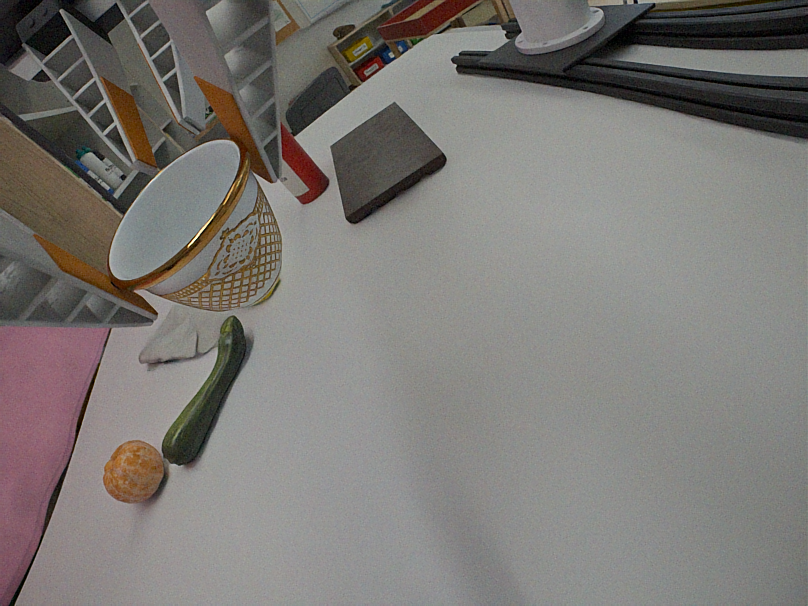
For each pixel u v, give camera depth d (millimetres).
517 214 340
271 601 228
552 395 227
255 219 127
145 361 552
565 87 429
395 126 569
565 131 378
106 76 149
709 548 139
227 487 318
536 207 333
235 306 143
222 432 370
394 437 267
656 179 279
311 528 252
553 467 200
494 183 385
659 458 173
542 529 182
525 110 444
